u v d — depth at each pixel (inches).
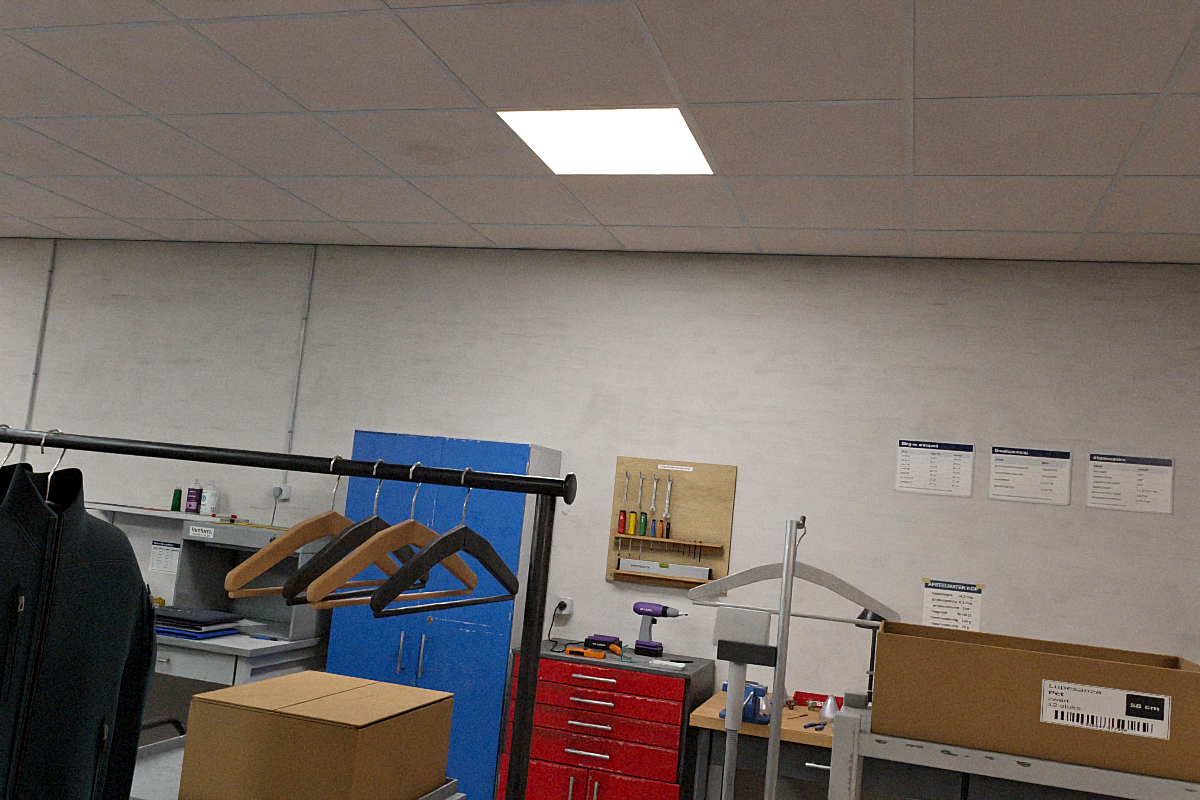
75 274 215.82
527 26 99.06
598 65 106.18
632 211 156.47
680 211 154.02
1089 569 154.48
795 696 160.09
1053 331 159.85
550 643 167.92
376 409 191.89
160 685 198.18
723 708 147.12
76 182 171.38
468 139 131.98
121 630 72.20
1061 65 96.21
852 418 166.99
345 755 81.72
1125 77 97.33
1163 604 151.13
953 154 120.79
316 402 195.71
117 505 197.46
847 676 162.52
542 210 160.68
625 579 173.48
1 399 217.52
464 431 186.27
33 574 64.17
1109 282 158.38
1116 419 155.84
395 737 87.78
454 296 190.03
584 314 182.32
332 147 140.53
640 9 93.49
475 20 98.89
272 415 198.14
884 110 110.23
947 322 164.52
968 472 160.84
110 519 205.64
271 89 121.47
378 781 85.41
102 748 71.26
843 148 122.27
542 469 170.84
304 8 99.91
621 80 109.31
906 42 94.56
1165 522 152.32
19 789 64.77
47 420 213.41
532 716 55.25
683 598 171.38
